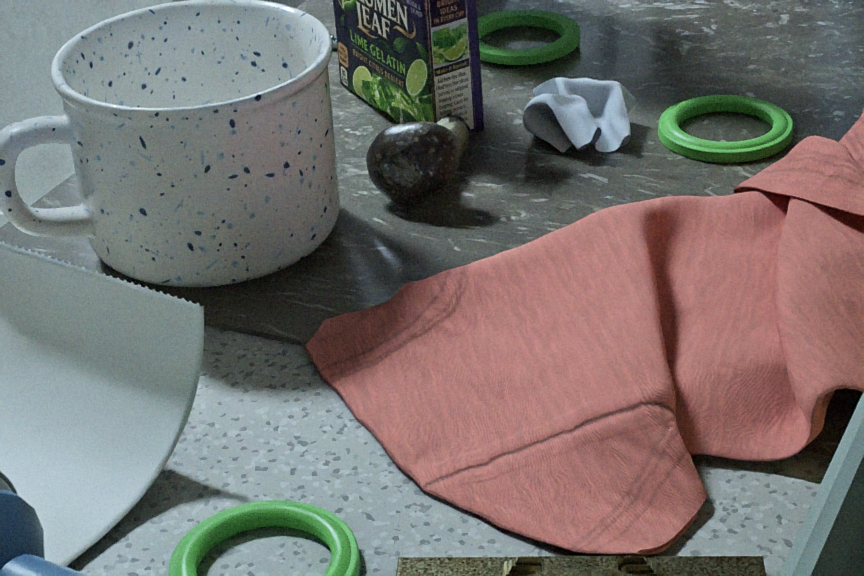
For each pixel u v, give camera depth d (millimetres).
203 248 639
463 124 732
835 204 638
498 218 692
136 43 691
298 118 634
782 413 562
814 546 315
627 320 585
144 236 641
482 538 527
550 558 500
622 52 824
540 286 630
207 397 600
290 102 628
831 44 818
